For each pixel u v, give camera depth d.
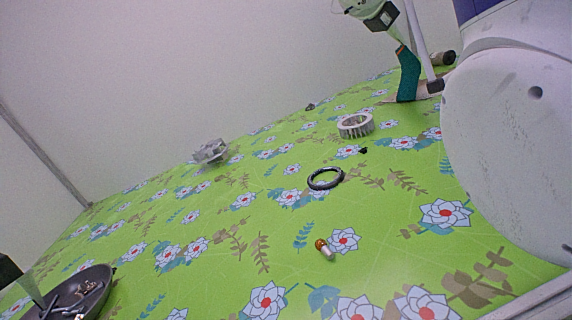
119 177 1.238
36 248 0.928
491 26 0.159
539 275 0.309
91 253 0.802
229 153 1.141
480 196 0.215
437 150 0.592
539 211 0.156
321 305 0.376
